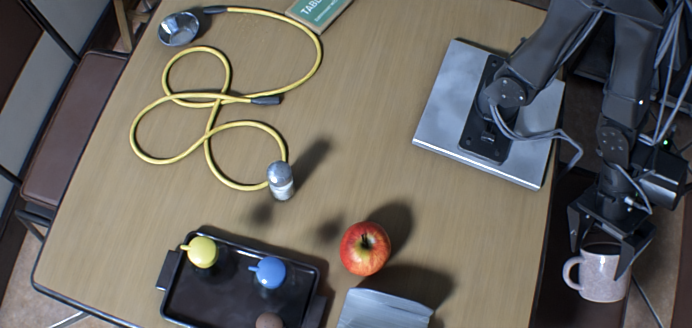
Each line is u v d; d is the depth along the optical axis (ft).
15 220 4.783
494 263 2.597
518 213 2.697
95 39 5.477
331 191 2.728
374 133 2.855
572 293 3.358
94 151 2.793
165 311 2.455
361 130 2.861
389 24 3.131
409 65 3.022
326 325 2.475
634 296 4.873
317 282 2.496
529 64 2.269
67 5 4.848
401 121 2.885
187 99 2.920
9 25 3.274
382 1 3.198
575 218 2.744
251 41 3.070
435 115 2.846
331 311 2.501
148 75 2.979
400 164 2.790
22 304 4.739
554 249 3.475
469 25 3.144
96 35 5.465
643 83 1.922
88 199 2.687
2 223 4.592
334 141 2.834
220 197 2.706
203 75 2.979
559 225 3.536
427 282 2.559
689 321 2.698
